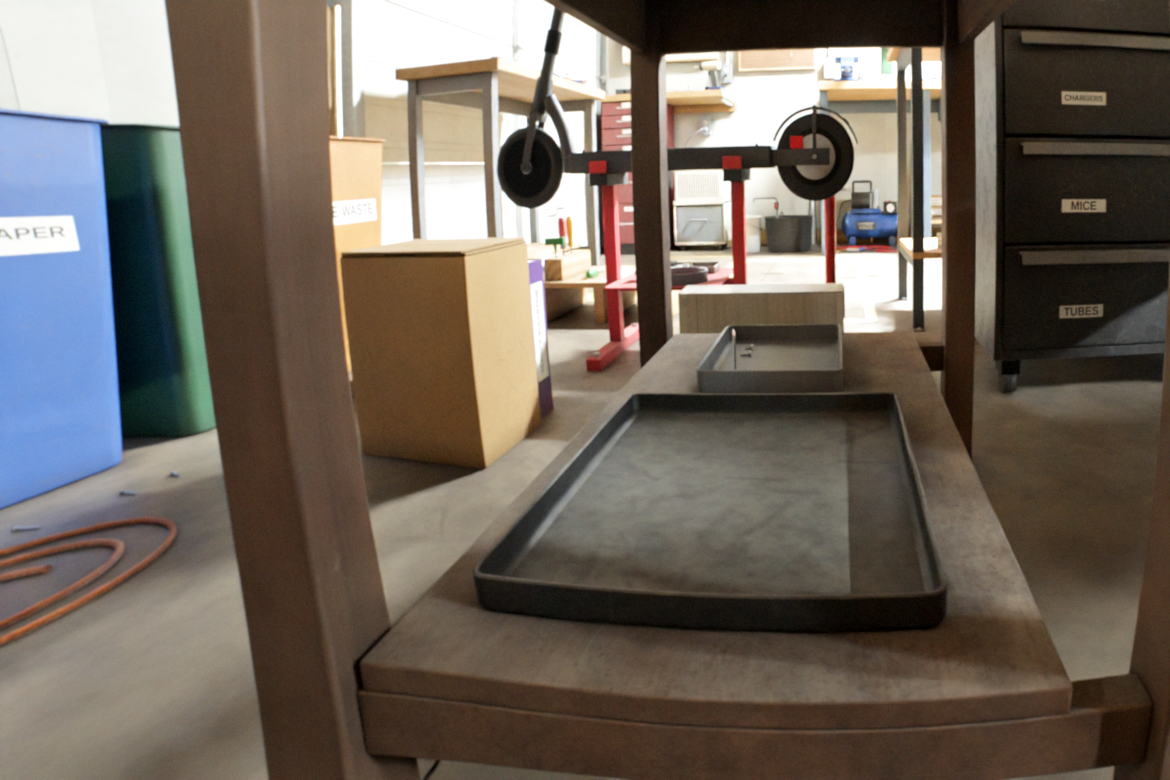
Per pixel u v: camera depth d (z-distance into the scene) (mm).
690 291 1291
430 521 849
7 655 585
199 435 1092
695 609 354
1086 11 1293
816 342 1009
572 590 353
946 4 1006
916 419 699
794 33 1031
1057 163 1324
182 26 256
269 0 264
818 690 312
